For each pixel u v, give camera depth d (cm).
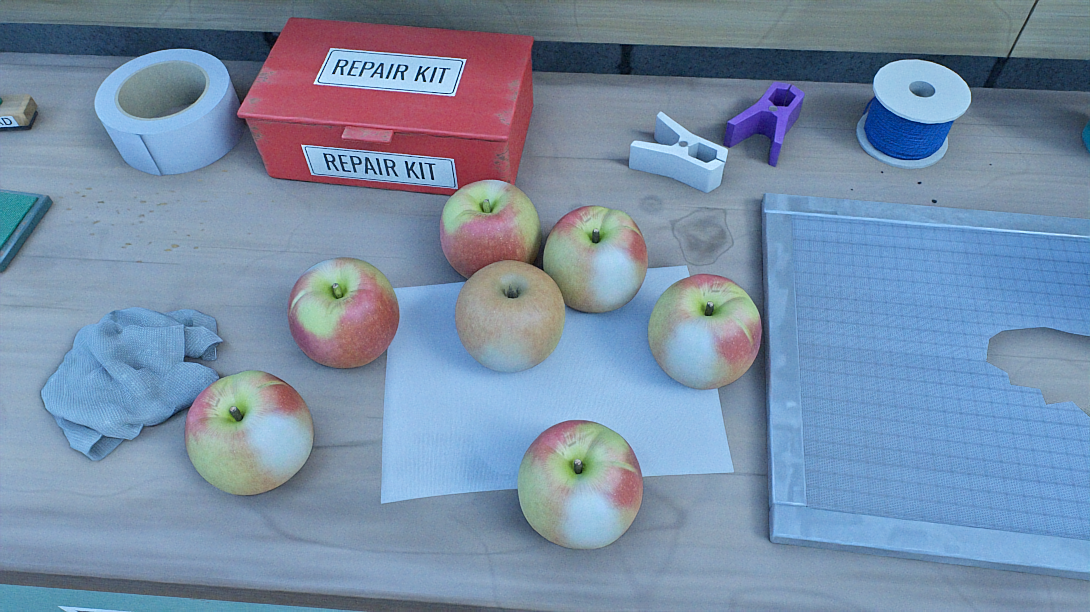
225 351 63.1
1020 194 71.3
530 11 77.2
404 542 54.1
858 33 76.4
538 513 49.9
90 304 66.0
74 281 67.4
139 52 97.2
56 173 74.7
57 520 55.4
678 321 56.0
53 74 82.9
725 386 60.6
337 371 61.9
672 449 57.7
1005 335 62.8
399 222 70.5
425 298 65.7
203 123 72.1
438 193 72.0
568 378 61.2
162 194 72.9
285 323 64.6
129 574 53.3
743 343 55.8
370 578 52.8
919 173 72.9
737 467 56.9
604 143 75.8
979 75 90.8
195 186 73.4
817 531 52.7
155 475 57.2
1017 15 73.7
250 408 52.6
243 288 66.7
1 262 67.6
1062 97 78.5
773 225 67.8
